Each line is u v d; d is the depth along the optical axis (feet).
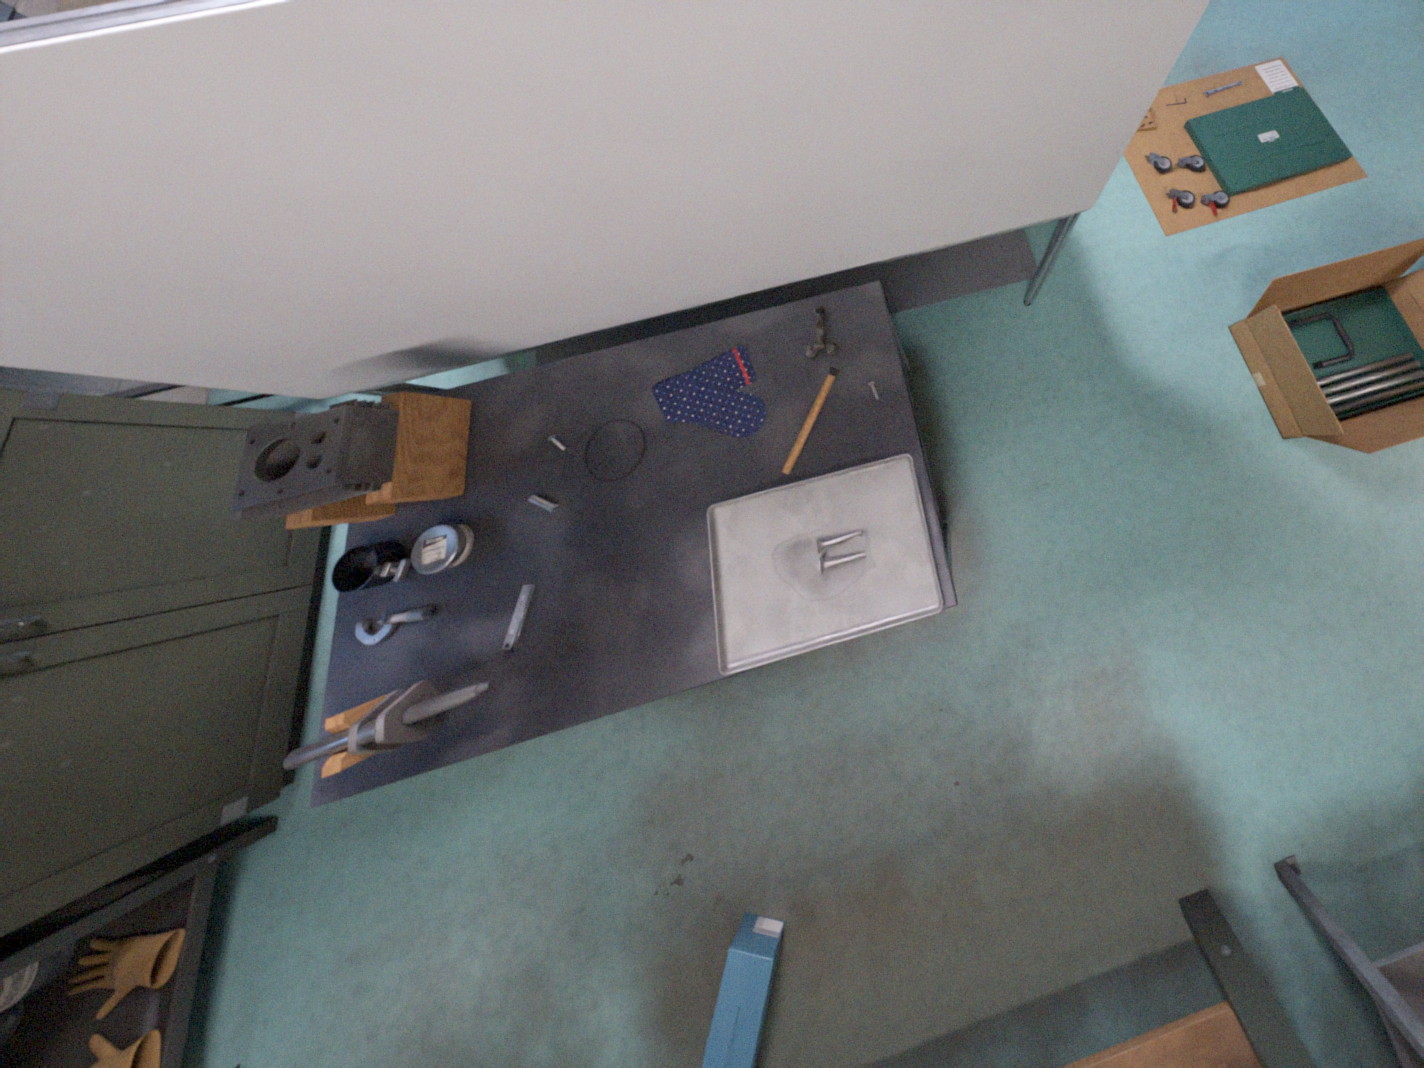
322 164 1.616
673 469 2.668
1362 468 5.278
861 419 2.754
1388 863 4.185
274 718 4.244
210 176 1.551
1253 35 7.402
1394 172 6.558
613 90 1.649
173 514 3.996
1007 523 5.109
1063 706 4.572
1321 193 6.452
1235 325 5.684
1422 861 4.188
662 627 2.414
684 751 4.471
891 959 3.999
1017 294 5.985
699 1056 3.819
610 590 2.470
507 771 4.428
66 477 3.555
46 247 1.629
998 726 4.523
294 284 2.109
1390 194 6.442
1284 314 5.856
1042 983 3.947
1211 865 4.186
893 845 4.241
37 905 3.061
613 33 1.471
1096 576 4.938
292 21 1.228
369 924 4.086
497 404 2.793
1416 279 5.513
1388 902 4.101
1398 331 5.747
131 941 3.671
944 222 3.195
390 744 2.117
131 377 2.412
